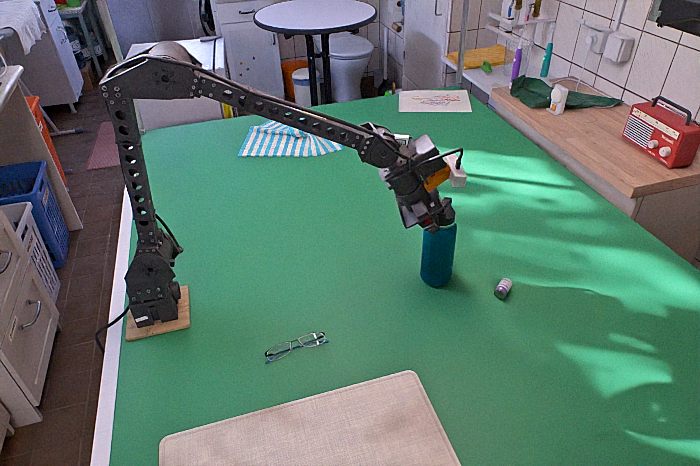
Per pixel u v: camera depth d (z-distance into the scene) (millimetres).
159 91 797
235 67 3763
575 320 1074
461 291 1153
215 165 1652
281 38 4058
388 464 830
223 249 1300
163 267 1002
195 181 1574
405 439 864
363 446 857
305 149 1714
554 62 2224
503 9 2508
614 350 1008
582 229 1324
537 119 1799
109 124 3805
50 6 3766
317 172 1598
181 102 2266
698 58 1582
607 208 1396
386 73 4036
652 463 825
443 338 1044
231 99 848
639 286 1150
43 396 1903
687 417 889
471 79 2257
